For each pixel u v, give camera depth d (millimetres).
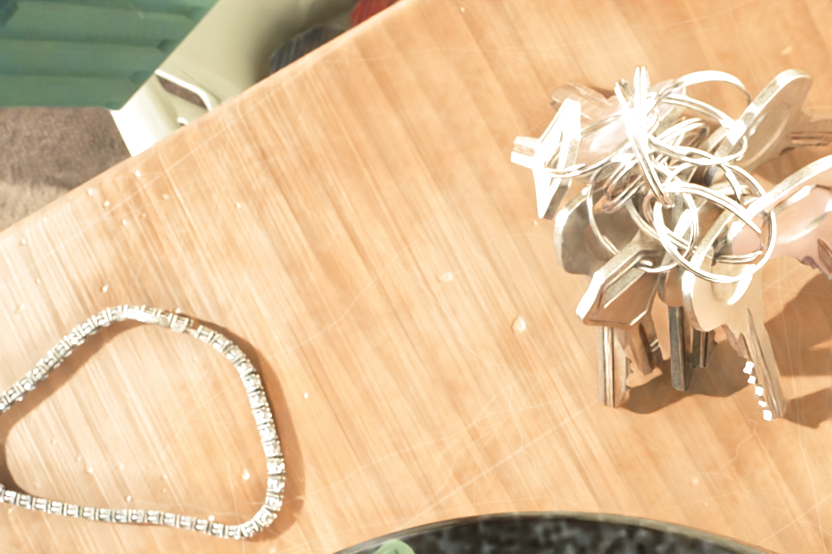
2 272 371
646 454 351
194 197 365
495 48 356
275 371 362
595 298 307
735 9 349
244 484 363
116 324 367
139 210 367
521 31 356
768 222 298
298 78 362
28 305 370
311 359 361
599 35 353
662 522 199
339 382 360
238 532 359
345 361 360
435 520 357
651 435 351
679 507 350
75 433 368
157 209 366
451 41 358
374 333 359
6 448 370
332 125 361
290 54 1156
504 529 200
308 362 361
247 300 363
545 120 355
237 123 364
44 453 369
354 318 360
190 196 365
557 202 308
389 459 359
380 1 1149
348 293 360
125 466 367
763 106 294
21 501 366
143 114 959
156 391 366
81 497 368
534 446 354
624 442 352
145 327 366
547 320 354
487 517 201
